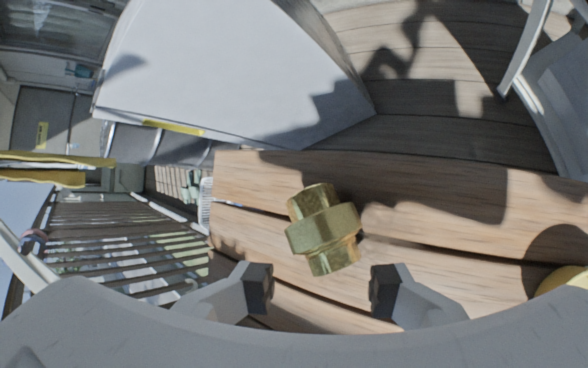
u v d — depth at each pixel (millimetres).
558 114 271
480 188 105
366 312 152
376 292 74
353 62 896
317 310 172
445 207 120
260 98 575
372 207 149
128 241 914
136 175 2175
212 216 256
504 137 537
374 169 149
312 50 436
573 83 179
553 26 269
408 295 66
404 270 77
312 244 123
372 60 842
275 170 201
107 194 2040
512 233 90
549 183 73
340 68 524
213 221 254
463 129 637
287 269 191
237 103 569
